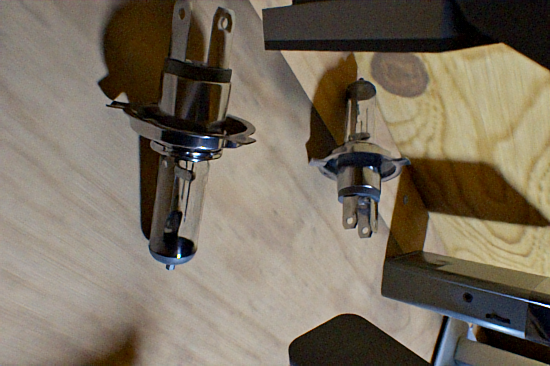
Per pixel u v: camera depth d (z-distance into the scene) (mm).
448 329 415
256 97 193
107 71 140
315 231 239
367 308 295
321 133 234
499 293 258
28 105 123
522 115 235
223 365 194
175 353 172
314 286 243
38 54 124
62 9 128
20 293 126
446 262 313
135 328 157
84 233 139
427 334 390
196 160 134
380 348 95
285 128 211
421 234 357
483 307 263
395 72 251
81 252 139
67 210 134
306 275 236
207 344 185
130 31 145
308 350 96
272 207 209
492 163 279
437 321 407
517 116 237
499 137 256
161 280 164
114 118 143
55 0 126
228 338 194
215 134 124
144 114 145
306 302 239
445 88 244
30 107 124
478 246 377
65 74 130
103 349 148
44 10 124
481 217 337
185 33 124
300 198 226
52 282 133
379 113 282
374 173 215
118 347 153
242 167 191
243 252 197
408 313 351
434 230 378
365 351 95
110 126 142
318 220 240
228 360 196
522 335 250
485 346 426
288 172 216
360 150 210
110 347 150
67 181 134
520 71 213
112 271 148
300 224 228
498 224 334
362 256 283
